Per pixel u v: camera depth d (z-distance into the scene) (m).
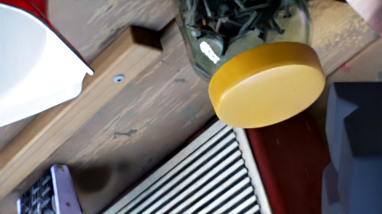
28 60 0.349
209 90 0.445
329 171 0.085
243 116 0.452
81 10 0.466
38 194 0.600
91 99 0.517
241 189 0.560
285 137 0.584
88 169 0.620
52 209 0.579
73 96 0.347
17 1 0.292
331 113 0.079
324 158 0.602
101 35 0.490
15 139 0.554
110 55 0.496
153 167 0.645
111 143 0.597
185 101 0.576
